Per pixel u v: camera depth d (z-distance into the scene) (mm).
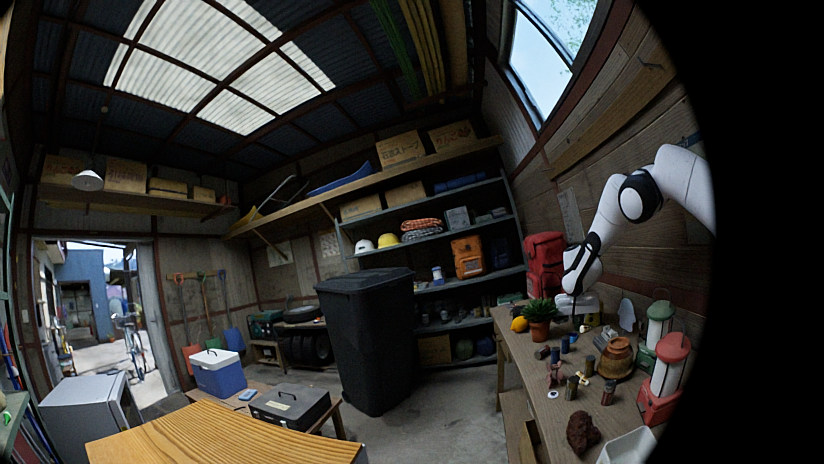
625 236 357
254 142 2763
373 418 1452
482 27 907
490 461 635
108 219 1962
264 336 3136
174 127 2059
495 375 1436
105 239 1842
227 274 3305
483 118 2004
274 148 3109
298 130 2656
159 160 2636
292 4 1004
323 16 1058
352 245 2899
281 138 2872
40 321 1696
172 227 2759
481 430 912
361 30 1284
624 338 207
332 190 2371
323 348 2763
